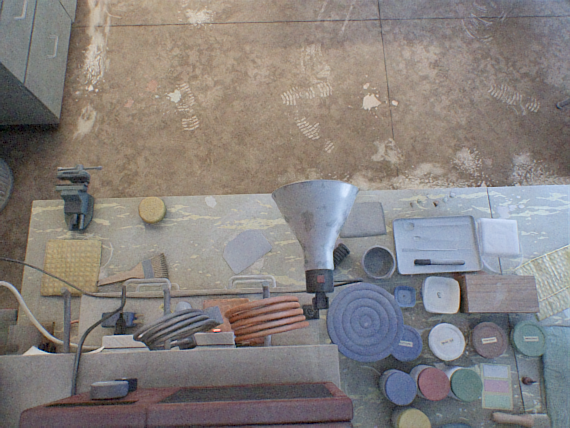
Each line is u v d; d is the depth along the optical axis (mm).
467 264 1180
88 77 2375
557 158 2263
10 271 2081
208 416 342
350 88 2368
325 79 2382
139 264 1162
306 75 2388
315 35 2460
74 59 2406
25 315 1136
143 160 2243
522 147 2279
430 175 2232
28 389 481
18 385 482
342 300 1051
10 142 2266
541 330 1088
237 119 2311
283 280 1166
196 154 2254
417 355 1070
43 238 1193
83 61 2403
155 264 1163
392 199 1231
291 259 1182
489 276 1111
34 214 1211
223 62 2407
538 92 2370
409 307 1149
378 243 1195
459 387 1014
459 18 2504
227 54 2421
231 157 2251
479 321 1140
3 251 2107
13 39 1796
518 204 1229
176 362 490
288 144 2274
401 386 1013
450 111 2334
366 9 2511
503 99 2356
